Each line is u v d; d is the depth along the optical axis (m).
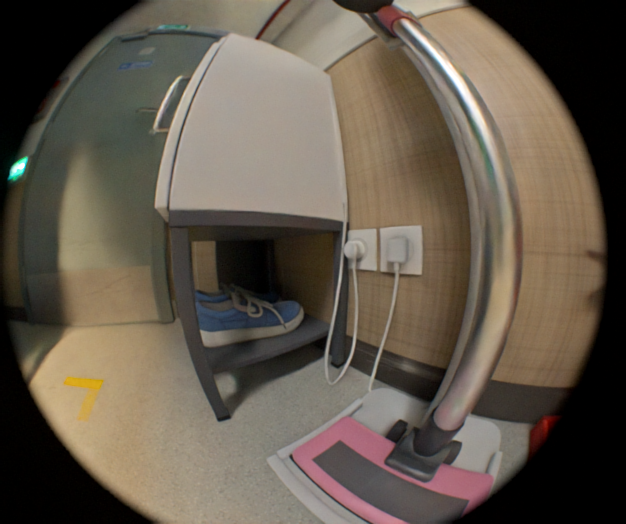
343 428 0.150
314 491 0.069
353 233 0.351
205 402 0.228
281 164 0.252
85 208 0.296
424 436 0.074
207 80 0.151
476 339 0.068
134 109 0.338
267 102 0.224
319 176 0.302
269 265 0.632
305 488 0.073
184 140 0.158
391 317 0.272
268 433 0.181
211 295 0.435
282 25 0.503
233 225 0.215
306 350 0.462
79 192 0.256
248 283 0.629
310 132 0.285
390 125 0.247
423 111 0.184
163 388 0.225
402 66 0.169
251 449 0.143
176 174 0.161
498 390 0.090
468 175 0.113
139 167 0.450
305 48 0.398
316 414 0.228
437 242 0.218
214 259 0.733
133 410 0.126
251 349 0.293
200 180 0.182
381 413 0.197
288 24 0.484
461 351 0.123
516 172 0.087
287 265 0.592
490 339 0.057
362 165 0.319
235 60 0.166
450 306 0.200
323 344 0.456
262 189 0.236
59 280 0.198
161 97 0.411
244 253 0.616
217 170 0.194
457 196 0.181
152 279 0.536
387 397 0.233
